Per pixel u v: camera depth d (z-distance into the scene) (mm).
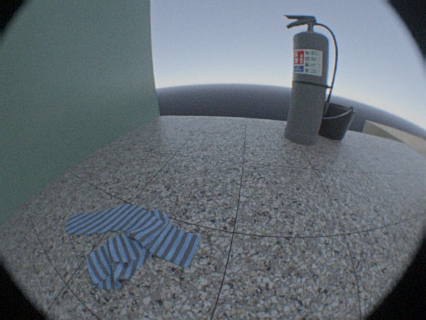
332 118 609
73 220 256
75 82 476
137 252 216
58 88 391
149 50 980
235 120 1048
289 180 406
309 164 473
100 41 527
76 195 351
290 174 433
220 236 263
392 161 360
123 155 617
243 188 397
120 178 454
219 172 476
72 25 312
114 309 95
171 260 211
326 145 610
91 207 316
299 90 546
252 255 214
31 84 245
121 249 213
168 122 1089
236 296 142
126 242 229
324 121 666
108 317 76
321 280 123
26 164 273
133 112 975
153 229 271
